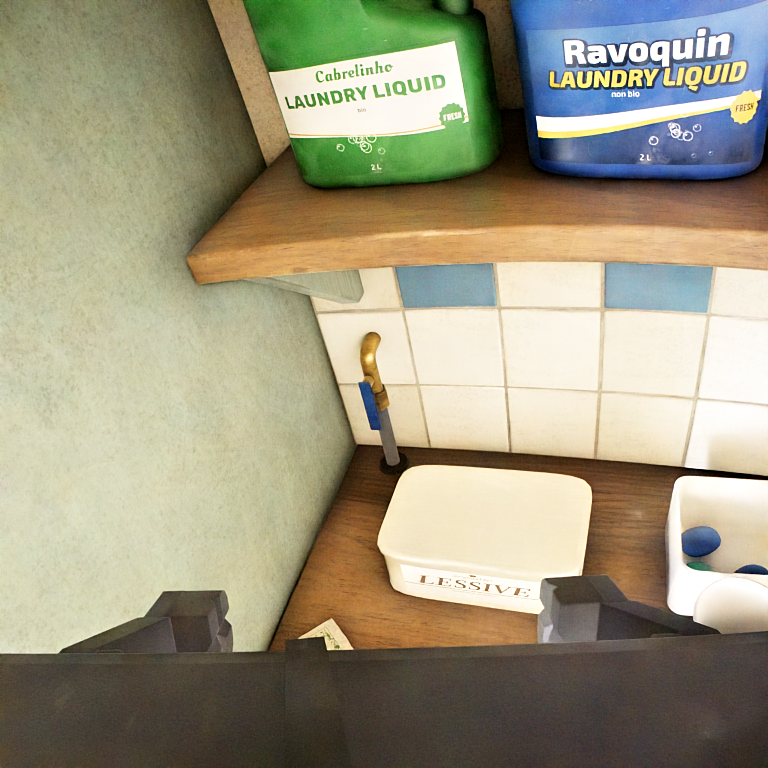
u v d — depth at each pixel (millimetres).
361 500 793
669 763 64
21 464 384
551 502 618
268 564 689
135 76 402
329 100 366
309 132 394
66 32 340
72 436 419
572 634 126
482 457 775
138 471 483
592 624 124
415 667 89
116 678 95
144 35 399
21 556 395
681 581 539
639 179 327
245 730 80
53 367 394
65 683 95
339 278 595
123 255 431
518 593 612
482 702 80
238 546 629
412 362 709
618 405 643
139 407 474
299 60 351
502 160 387
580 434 696
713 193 299
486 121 355
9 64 312
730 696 73
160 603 143
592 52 277
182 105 452
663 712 72
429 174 383
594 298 556
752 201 285
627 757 66
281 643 705
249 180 552
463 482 668
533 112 329
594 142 318
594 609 123
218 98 490
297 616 719
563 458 735
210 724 82
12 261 350
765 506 568
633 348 581
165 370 493
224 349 560
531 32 287
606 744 69
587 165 332
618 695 77
